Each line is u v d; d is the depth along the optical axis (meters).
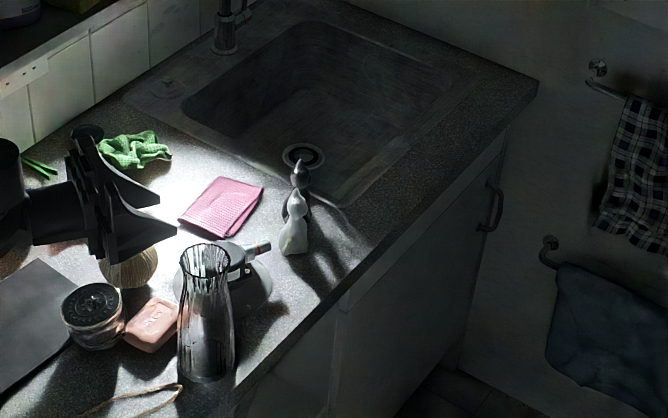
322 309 1.659
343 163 2.172
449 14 2.187
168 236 1.182
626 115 1.967
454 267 2.335
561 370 2.458
